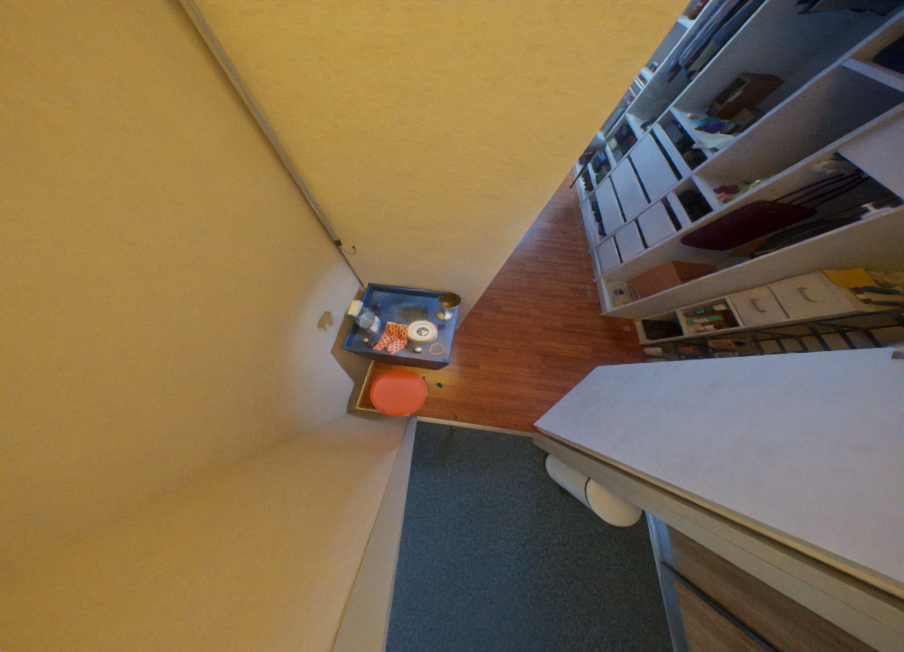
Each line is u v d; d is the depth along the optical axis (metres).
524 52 0.238
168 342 0.303
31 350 0.200
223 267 0.355
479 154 0.349
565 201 2.423
